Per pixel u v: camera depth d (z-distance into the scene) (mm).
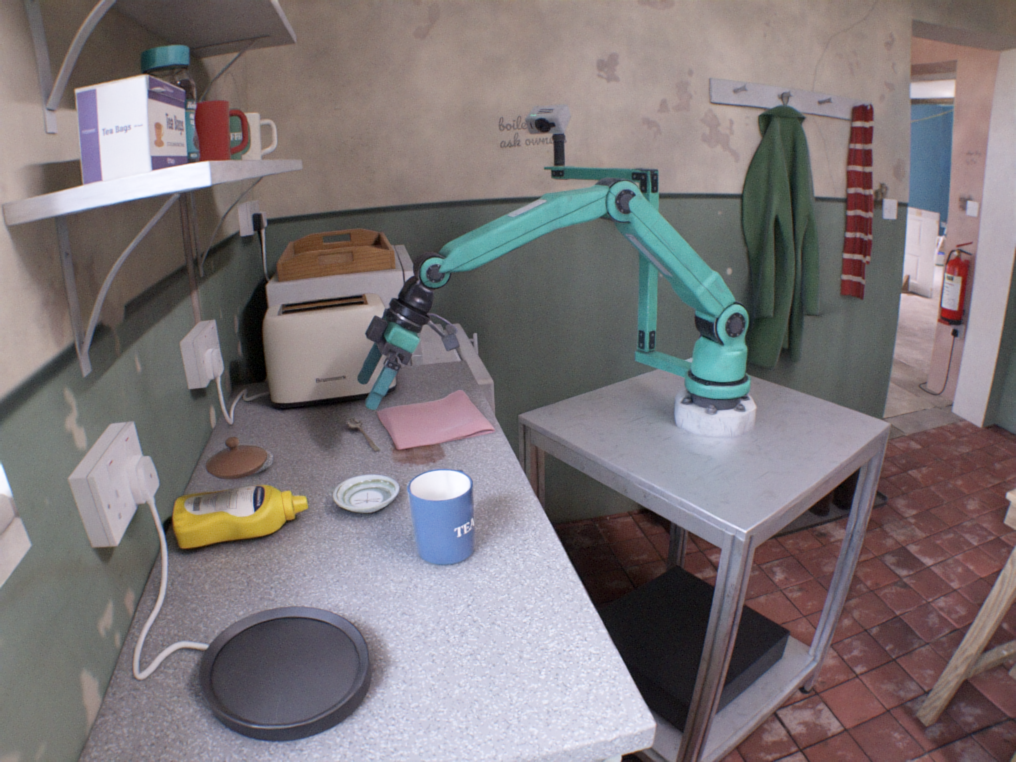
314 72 1719
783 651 1450
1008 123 2453
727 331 1166
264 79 1691
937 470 2538
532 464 1369
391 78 1776
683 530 1805
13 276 465
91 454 601
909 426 3005
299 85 1723
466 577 734
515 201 1987
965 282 2976
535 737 504
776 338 2213
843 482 2312
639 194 1026
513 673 583
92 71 620
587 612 664
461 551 754
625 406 1377
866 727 1328
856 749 1271
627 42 1874
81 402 604
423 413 1190
